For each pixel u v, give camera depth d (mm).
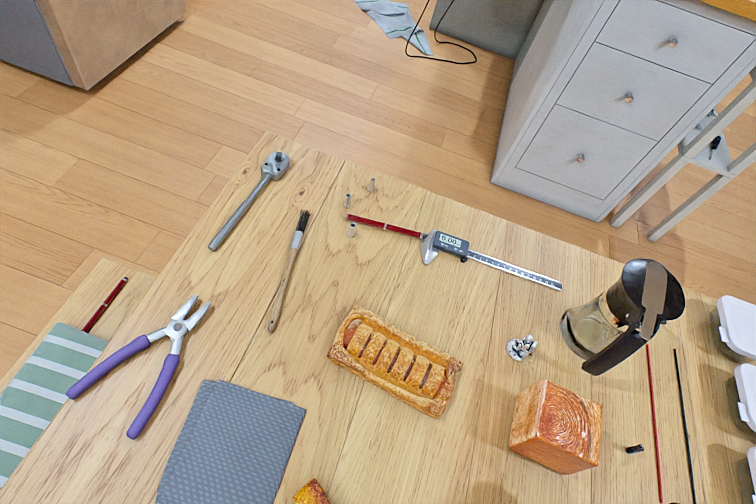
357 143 1860
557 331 627
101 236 1383
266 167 675
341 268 615
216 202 637
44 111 1622
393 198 710
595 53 1362
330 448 481
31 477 415
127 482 428
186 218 1482
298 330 551
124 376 481
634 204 1763
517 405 539
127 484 427
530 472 509
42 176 1464
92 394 465
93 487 420
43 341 732
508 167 1795
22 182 1436
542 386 498
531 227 1783
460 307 618
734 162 1529
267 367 517
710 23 1213
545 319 635
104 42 1663
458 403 538
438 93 2184
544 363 594
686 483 538
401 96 2109
